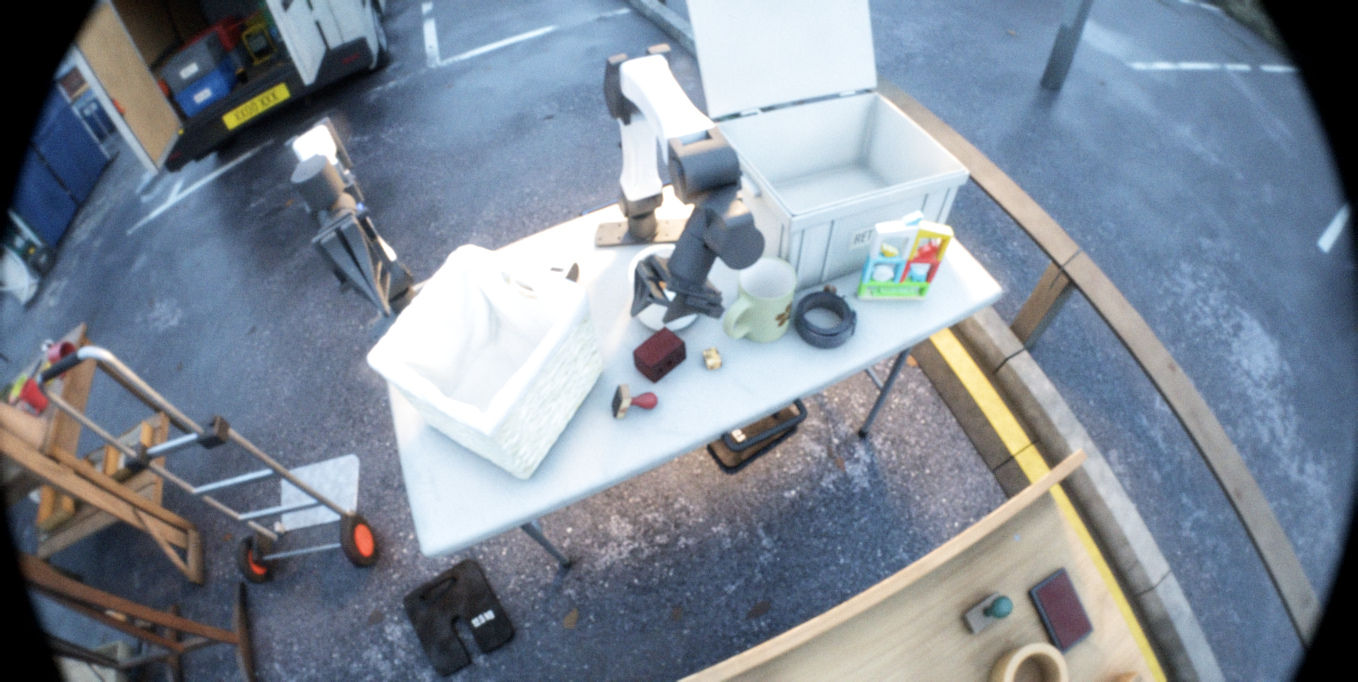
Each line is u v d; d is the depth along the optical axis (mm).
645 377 942
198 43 2245
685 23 3165
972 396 1654
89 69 1425
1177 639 1083
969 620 582
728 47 919
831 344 937
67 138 3121
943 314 982
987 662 563
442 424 829
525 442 787
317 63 2412
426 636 1351
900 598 625
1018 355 1662
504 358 958
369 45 2811
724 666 504
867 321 981
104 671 1058
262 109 2674
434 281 811
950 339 1775
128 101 1791
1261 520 883
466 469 863
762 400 905
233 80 2613
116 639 855
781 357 949
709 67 931
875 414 1524
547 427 831
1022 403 1626
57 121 2923
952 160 929
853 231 935
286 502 1601
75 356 627
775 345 963
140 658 955
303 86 2728
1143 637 1143
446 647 1335
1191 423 1088
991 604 557
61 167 3057
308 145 708
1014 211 1545
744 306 881
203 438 941
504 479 852
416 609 1395
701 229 665
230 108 2533
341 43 2681
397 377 715
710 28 889
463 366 930
